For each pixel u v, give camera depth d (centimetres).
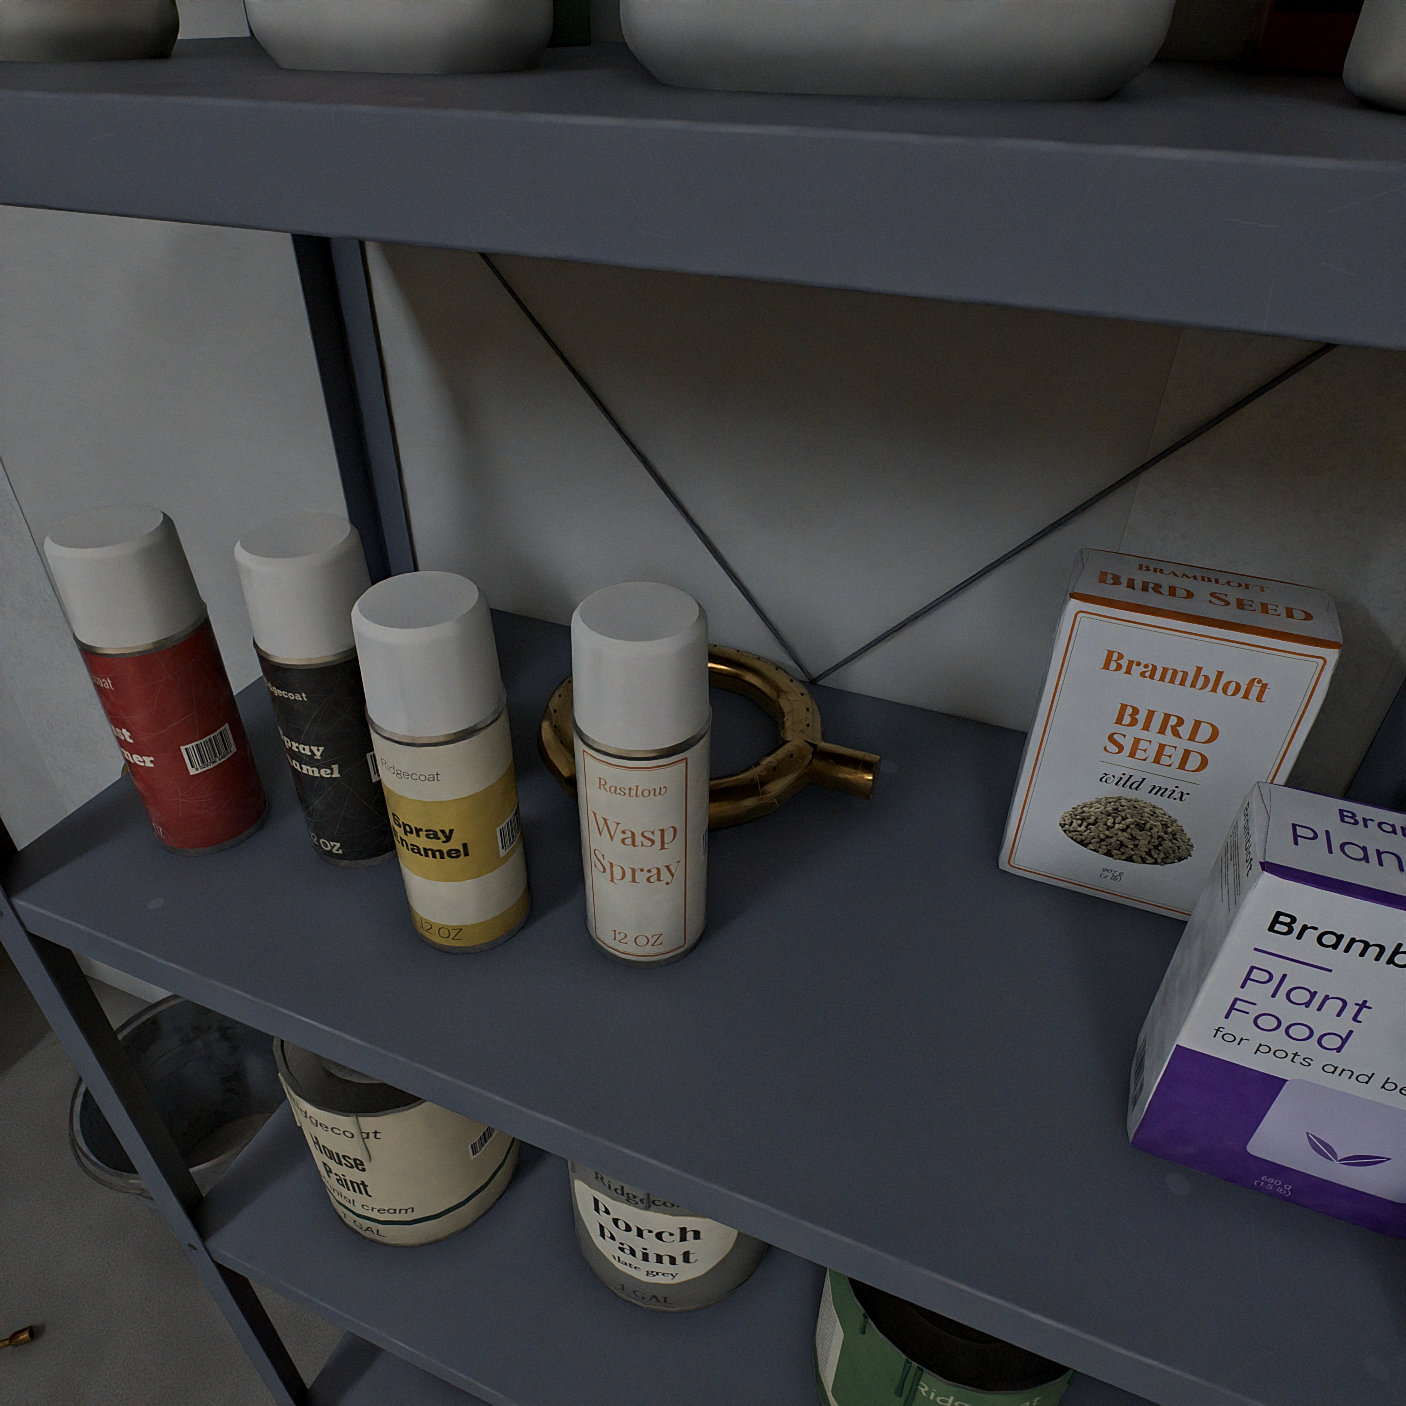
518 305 68.4
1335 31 37.1
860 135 19.2
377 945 54.0
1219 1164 43.0
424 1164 73.9
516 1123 47.1
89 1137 118.5
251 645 100.4
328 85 27.3
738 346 63.9
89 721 120.7
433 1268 78.6
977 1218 42.1
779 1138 45.1
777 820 62.5
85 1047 64.7
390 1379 107.4
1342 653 59.6
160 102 24.7
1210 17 46.3
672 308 64.2
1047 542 63.0
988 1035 49.6
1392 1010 35.4
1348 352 51.3
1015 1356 57.1
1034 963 53.4
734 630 76.2
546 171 21.9
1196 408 55.5
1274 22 37.4
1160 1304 39.4
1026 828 56.5
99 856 59.3
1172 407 55.9
